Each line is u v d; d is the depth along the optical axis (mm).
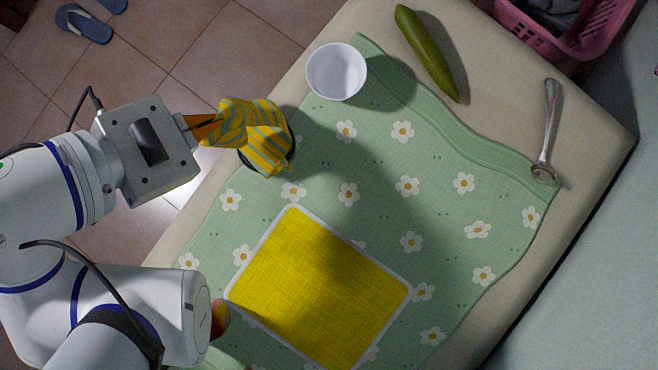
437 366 834
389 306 833
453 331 834
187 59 1658
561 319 718
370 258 836
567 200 842
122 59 1659
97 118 562
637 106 979
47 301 499
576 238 865
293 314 833
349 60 821
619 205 784
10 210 447
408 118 846
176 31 1662
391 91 847
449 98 849
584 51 1441
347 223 840
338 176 843
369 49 849
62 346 412
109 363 403
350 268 835
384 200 841
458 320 834
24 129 1652
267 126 810
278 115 793
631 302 573
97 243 1639
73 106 1654
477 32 852
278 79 1655
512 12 1363
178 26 1662
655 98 907
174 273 533
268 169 800
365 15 853
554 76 852
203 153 1648
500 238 839
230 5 1664
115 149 553
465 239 839
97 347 410
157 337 484
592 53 1356
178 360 511
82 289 506
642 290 567
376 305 833
